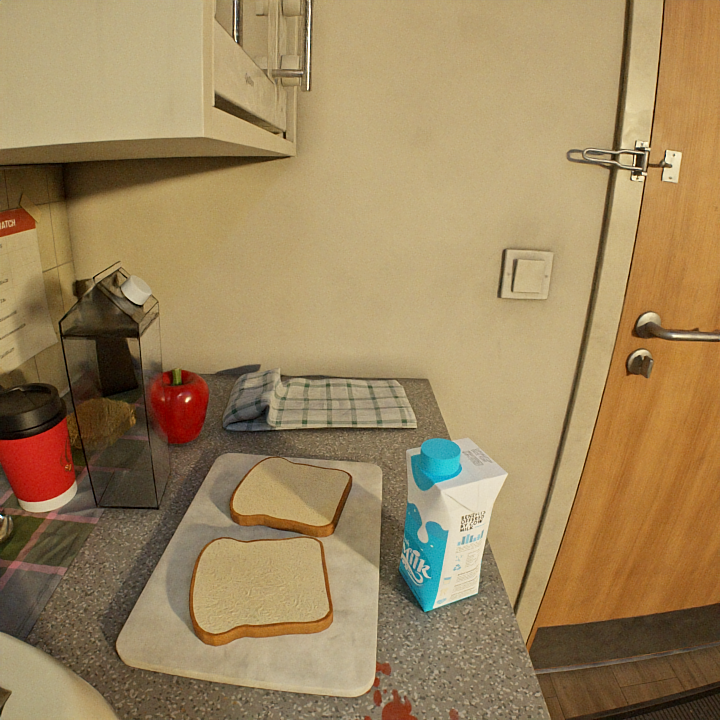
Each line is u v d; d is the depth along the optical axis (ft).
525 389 2.784
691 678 3.625
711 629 3.814
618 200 2.347
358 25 2.070
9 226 1.860
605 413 2.868
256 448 2.004
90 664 1.021
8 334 1.898
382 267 2.503
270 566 1.297
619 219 2.383
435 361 2.704
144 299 1.421
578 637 3.690
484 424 2.863
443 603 1.260
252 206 2.372
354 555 1.407
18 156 1.087
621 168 2.286
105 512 1.561
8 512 1.494
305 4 1.535
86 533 1.448
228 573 1.261
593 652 3.793
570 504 3.063
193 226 2.398
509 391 2.786
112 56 0.704
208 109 0.773
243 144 1.074
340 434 2.137
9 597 1.164
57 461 1.503
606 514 3.176
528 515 3.140
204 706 0.960
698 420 2.918
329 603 1.184
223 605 1.157
